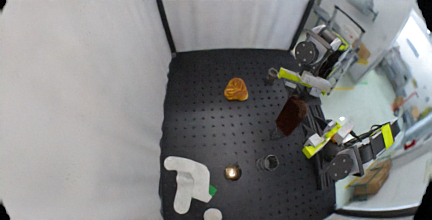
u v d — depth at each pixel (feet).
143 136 1.653
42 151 0.270
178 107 2.502
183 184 1.812
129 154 1.241
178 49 3.199
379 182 1.638
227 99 2.544
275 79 2.741
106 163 0.839
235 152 2.102
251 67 2.909
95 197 0.610
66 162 0.437
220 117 2.382
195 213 1.646
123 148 1.163
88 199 0.533
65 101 0.507
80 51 0.598
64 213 0.265
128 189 1.079
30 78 0.214
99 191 0.676
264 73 2.822
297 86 2.465
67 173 0.422
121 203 0.900
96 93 0.832
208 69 2.909
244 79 2.752
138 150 1.462
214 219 1.192
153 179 1.687
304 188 1.687
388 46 2.065
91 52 0.736
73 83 0.582
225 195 1.776
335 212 1.247
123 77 1.226
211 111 2.441
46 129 0.334
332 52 0.816
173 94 2.641
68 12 0.379
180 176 1.844
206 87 2.686
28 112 0.208
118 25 1.048
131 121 1.381
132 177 1.183
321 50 0.827
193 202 1.734
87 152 0.657
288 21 2.442
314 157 1.889
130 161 1.219
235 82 2.519
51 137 0.363
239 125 2.300
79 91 0.646
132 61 1.430
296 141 2.098
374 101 5.172
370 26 2.965
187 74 2.866
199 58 3.087
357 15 3.662
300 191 1.674
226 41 3.083
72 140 0.538
